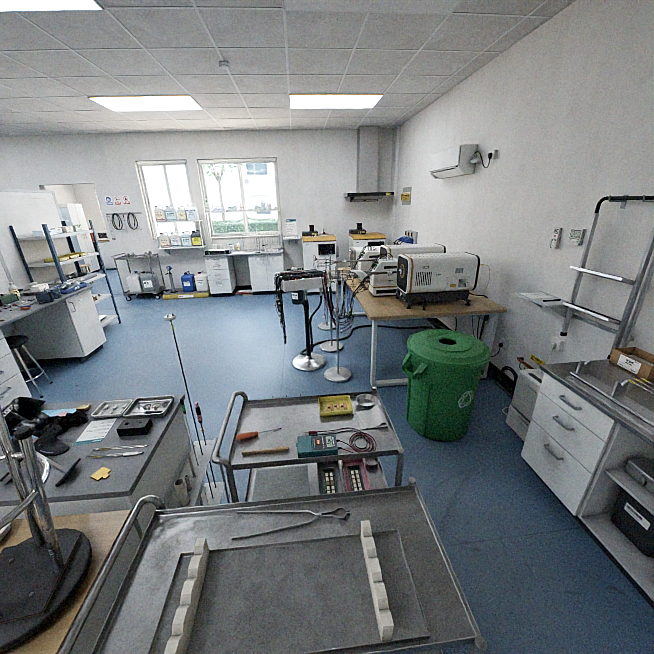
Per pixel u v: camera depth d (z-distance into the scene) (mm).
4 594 696
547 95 2325
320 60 2880
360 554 834
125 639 676
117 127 5011
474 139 3315
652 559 1428
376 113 4721
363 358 3611
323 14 2159
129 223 5923
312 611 717
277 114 4625
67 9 1954
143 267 6295
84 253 4211
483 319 3218
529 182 2574
